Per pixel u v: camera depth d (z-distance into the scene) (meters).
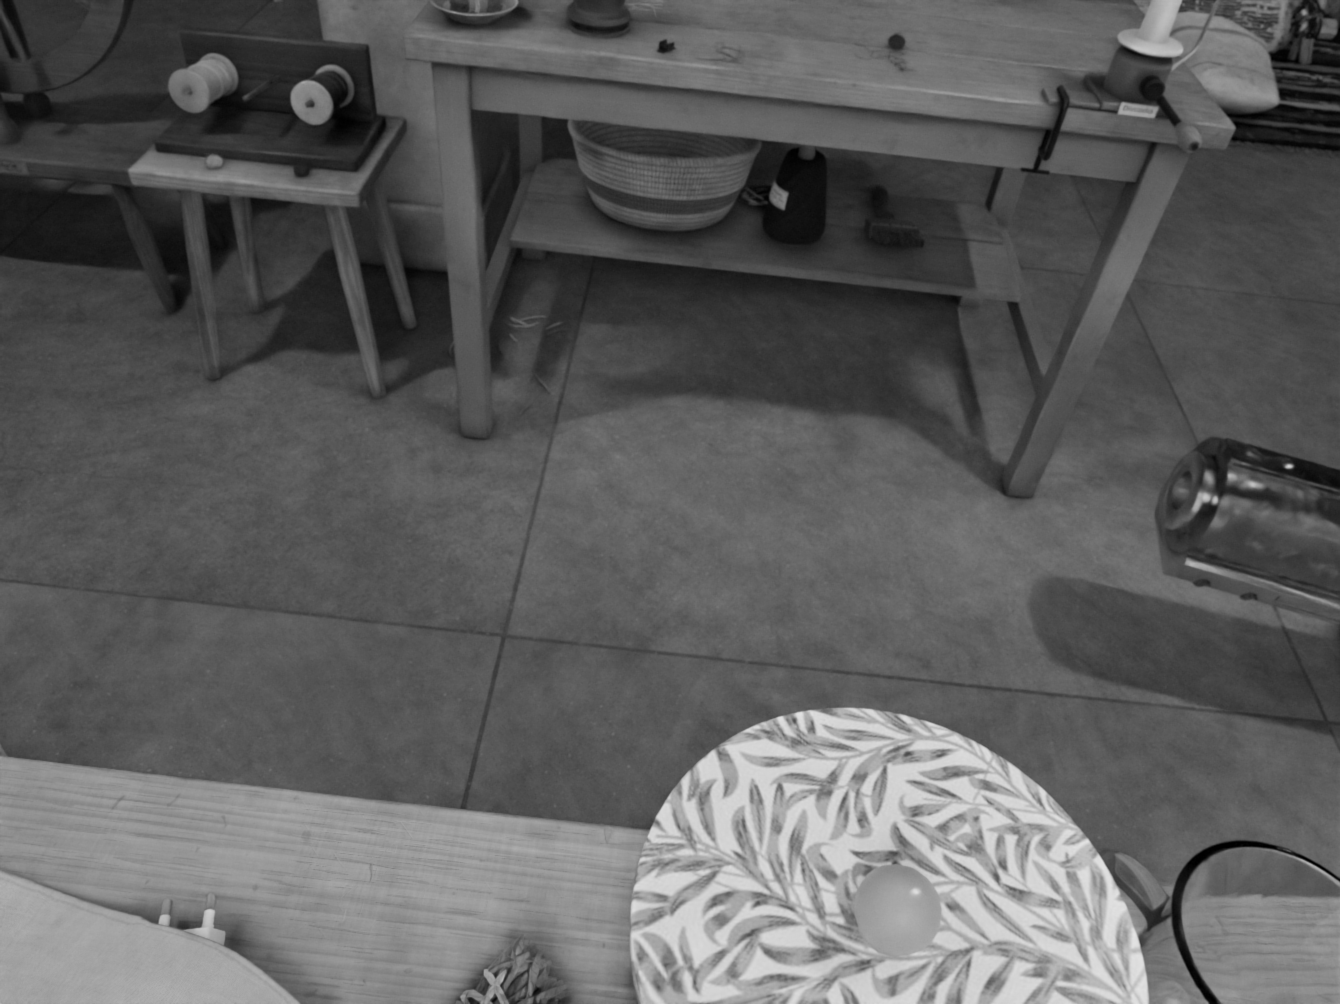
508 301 2.193
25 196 2.356
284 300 2.132
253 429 1.835
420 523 1.700
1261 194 2.896
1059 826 0.337
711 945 0.299
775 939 0.302
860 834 0.329
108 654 1.462
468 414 1.821
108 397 1.867
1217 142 1.332
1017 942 0.307
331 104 1.596
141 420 1.829
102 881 0.457
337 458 1.798
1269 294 2.482
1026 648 1.608
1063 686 1.559
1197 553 1.374
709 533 1.737
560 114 1.435
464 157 1.475
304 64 1.672
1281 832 1.402
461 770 1.374
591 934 0.458
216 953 0.412
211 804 0.488
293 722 1.407
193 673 1.451
